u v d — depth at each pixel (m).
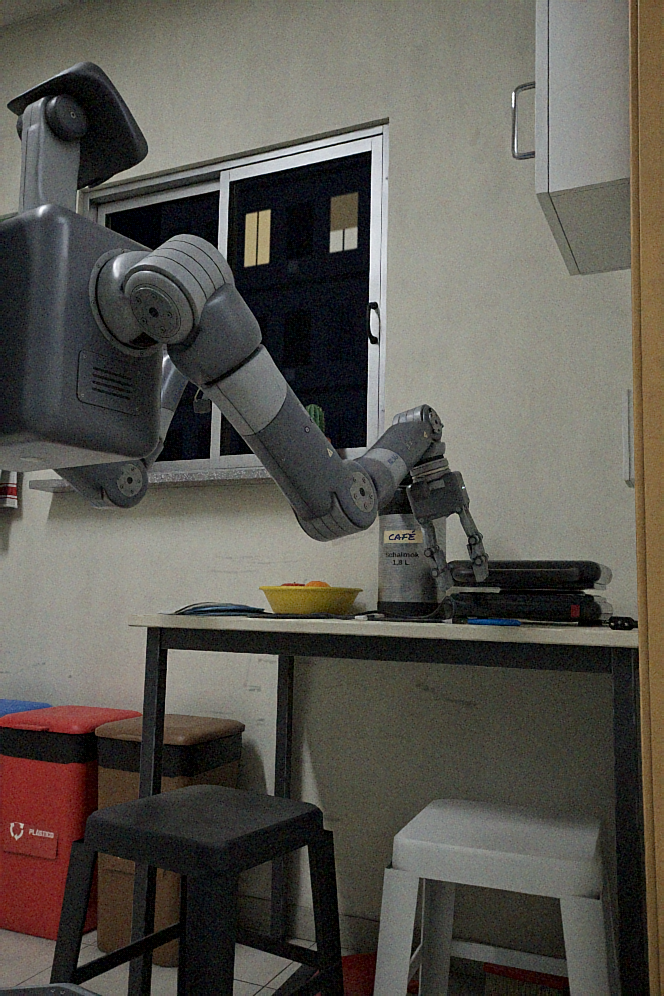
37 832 1.954
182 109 2.389
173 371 1.492
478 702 1.842
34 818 1.963
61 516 2.403
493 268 1.944
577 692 1.758
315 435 1.014
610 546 1.764
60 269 0.912
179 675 2.174
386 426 2.011
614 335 1.812
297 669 2.035
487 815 1.325
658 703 0.855
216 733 1.893
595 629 1.232
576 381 1.834
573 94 1.050
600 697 1.738
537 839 1.199
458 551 1.900
